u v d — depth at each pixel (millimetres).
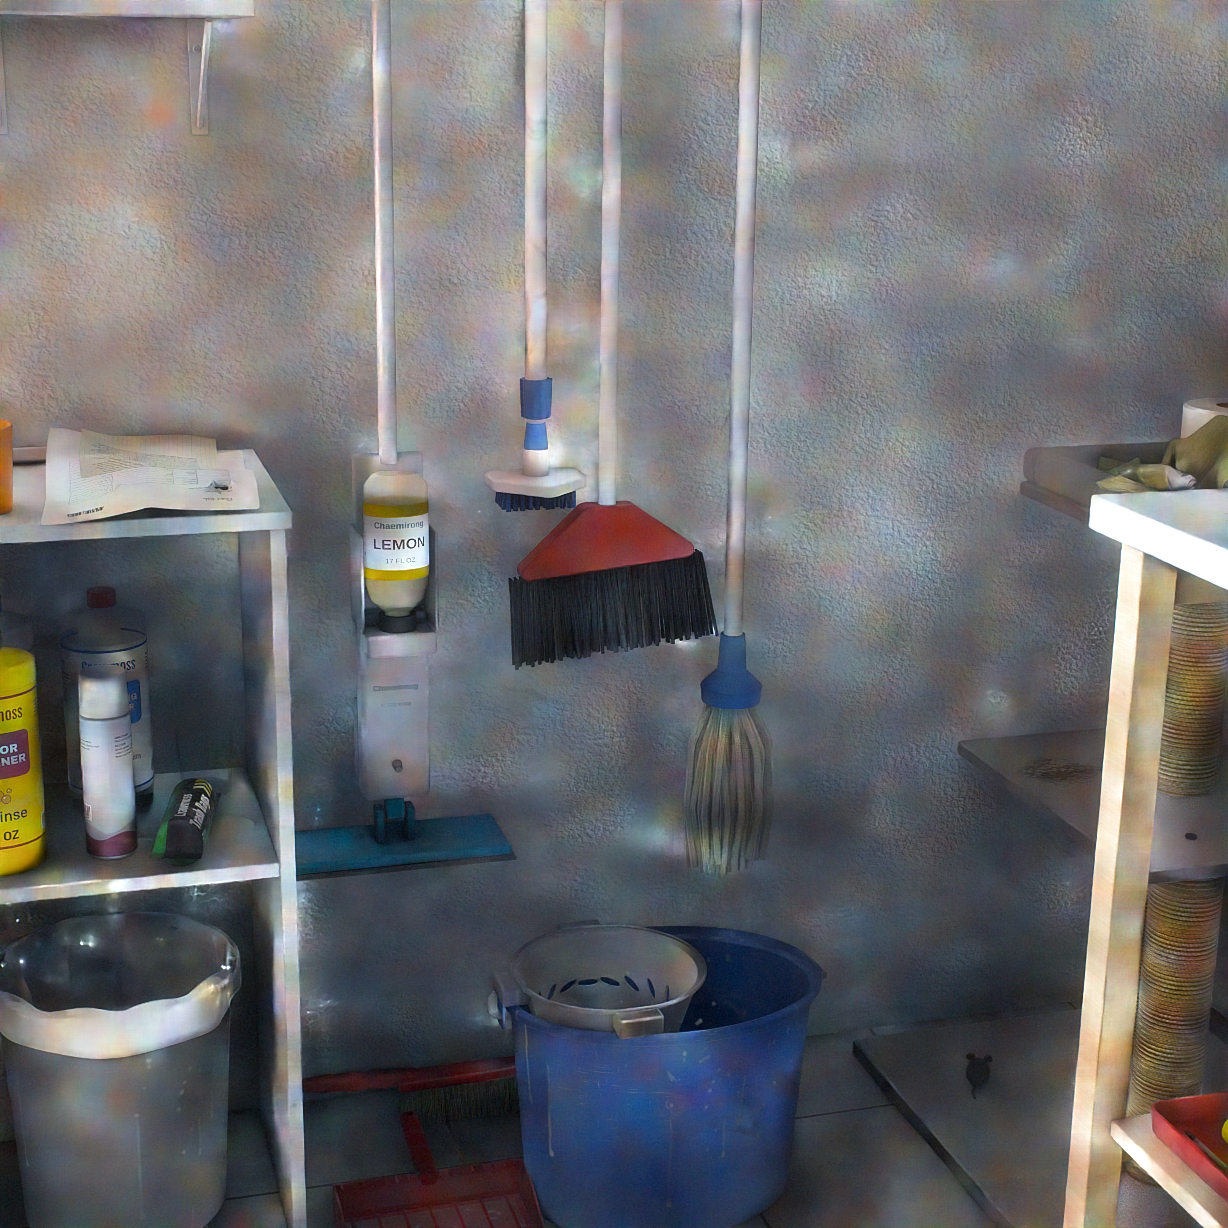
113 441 2207
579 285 2355
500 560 2417
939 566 2591
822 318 2453
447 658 2431
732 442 2363
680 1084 2185
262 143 2209
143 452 2194
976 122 2443
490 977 2563
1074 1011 2751
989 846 2728
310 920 2471
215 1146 2252
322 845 2346
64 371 2212
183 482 1999
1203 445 2268
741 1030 2180
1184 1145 1888
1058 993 2826
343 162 2239
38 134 2139
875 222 2440
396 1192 2287
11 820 2040
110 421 2241
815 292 2442
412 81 2237
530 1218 2283
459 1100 2496
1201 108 2525
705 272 2395
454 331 2326
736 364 2337
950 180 2453
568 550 2355
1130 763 1873
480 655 2441
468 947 2542
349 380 2306
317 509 2336
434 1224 2266
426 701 2312
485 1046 2587
